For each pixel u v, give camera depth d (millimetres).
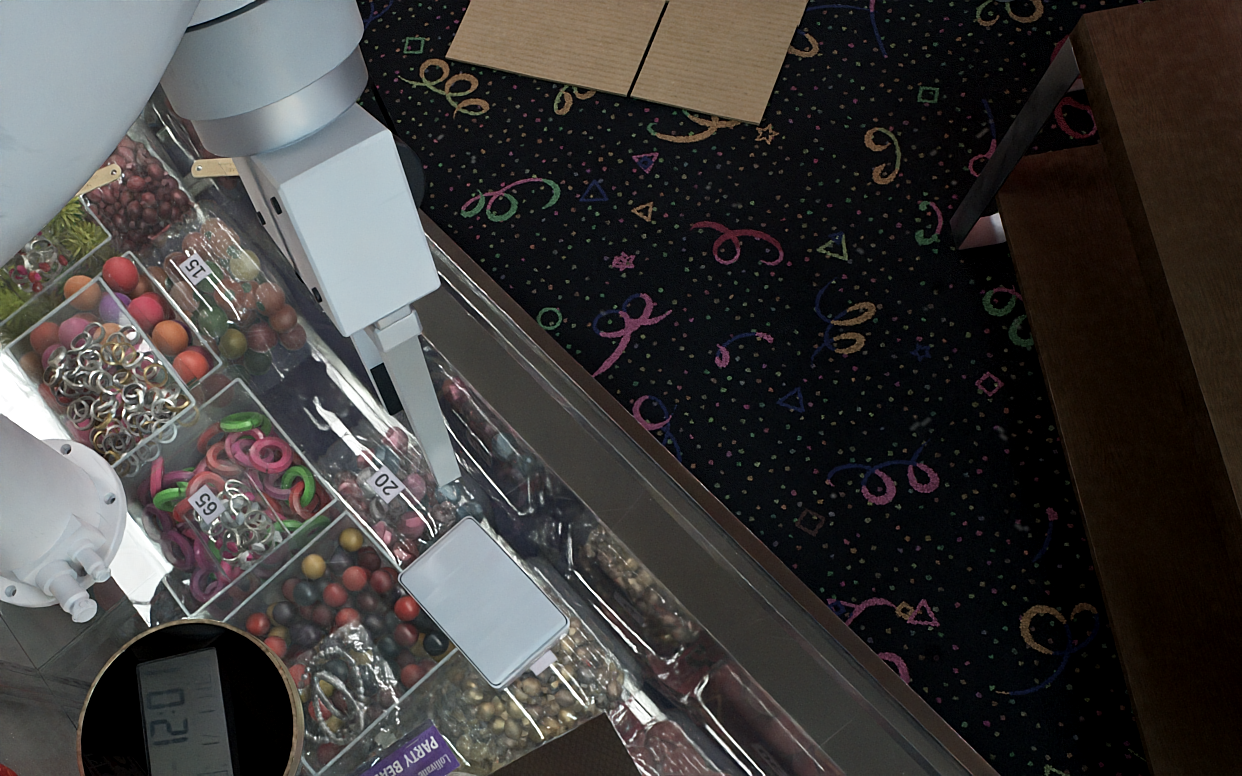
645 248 1679
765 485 1541
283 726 558
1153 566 1264
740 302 1624
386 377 466
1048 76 1258
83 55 173
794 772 1428
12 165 175
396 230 320
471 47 1835
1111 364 1337
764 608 570
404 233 322
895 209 1619
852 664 541
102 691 582
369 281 329
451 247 642
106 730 576
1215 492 1036
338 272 322
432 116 1821
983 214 1591
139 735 571
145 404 809
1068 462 1319
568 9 1820
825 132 1675
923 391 1535
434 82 1839
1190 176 1099
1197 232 1082
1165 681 1228
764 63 1721
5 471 522
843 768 530
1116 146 1136
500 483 1617
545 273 1700
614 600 1536
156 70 192
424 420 401
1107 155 1155
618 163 1729
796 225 1642
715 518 568
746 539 561
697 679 1484
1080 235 1389
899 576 1471
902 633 1450
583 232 1707
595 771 531
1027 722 1391
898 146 1646
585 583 1551
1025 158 1432
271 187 307
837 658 543
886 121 1661
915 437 1519
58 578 592
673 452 1580
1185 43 1139
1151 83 1134
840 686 540
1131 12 1160
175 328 983
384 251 323
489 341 629
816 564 1497
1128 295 1357
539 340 615
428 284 339
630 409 1611
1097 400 1328
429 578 560
